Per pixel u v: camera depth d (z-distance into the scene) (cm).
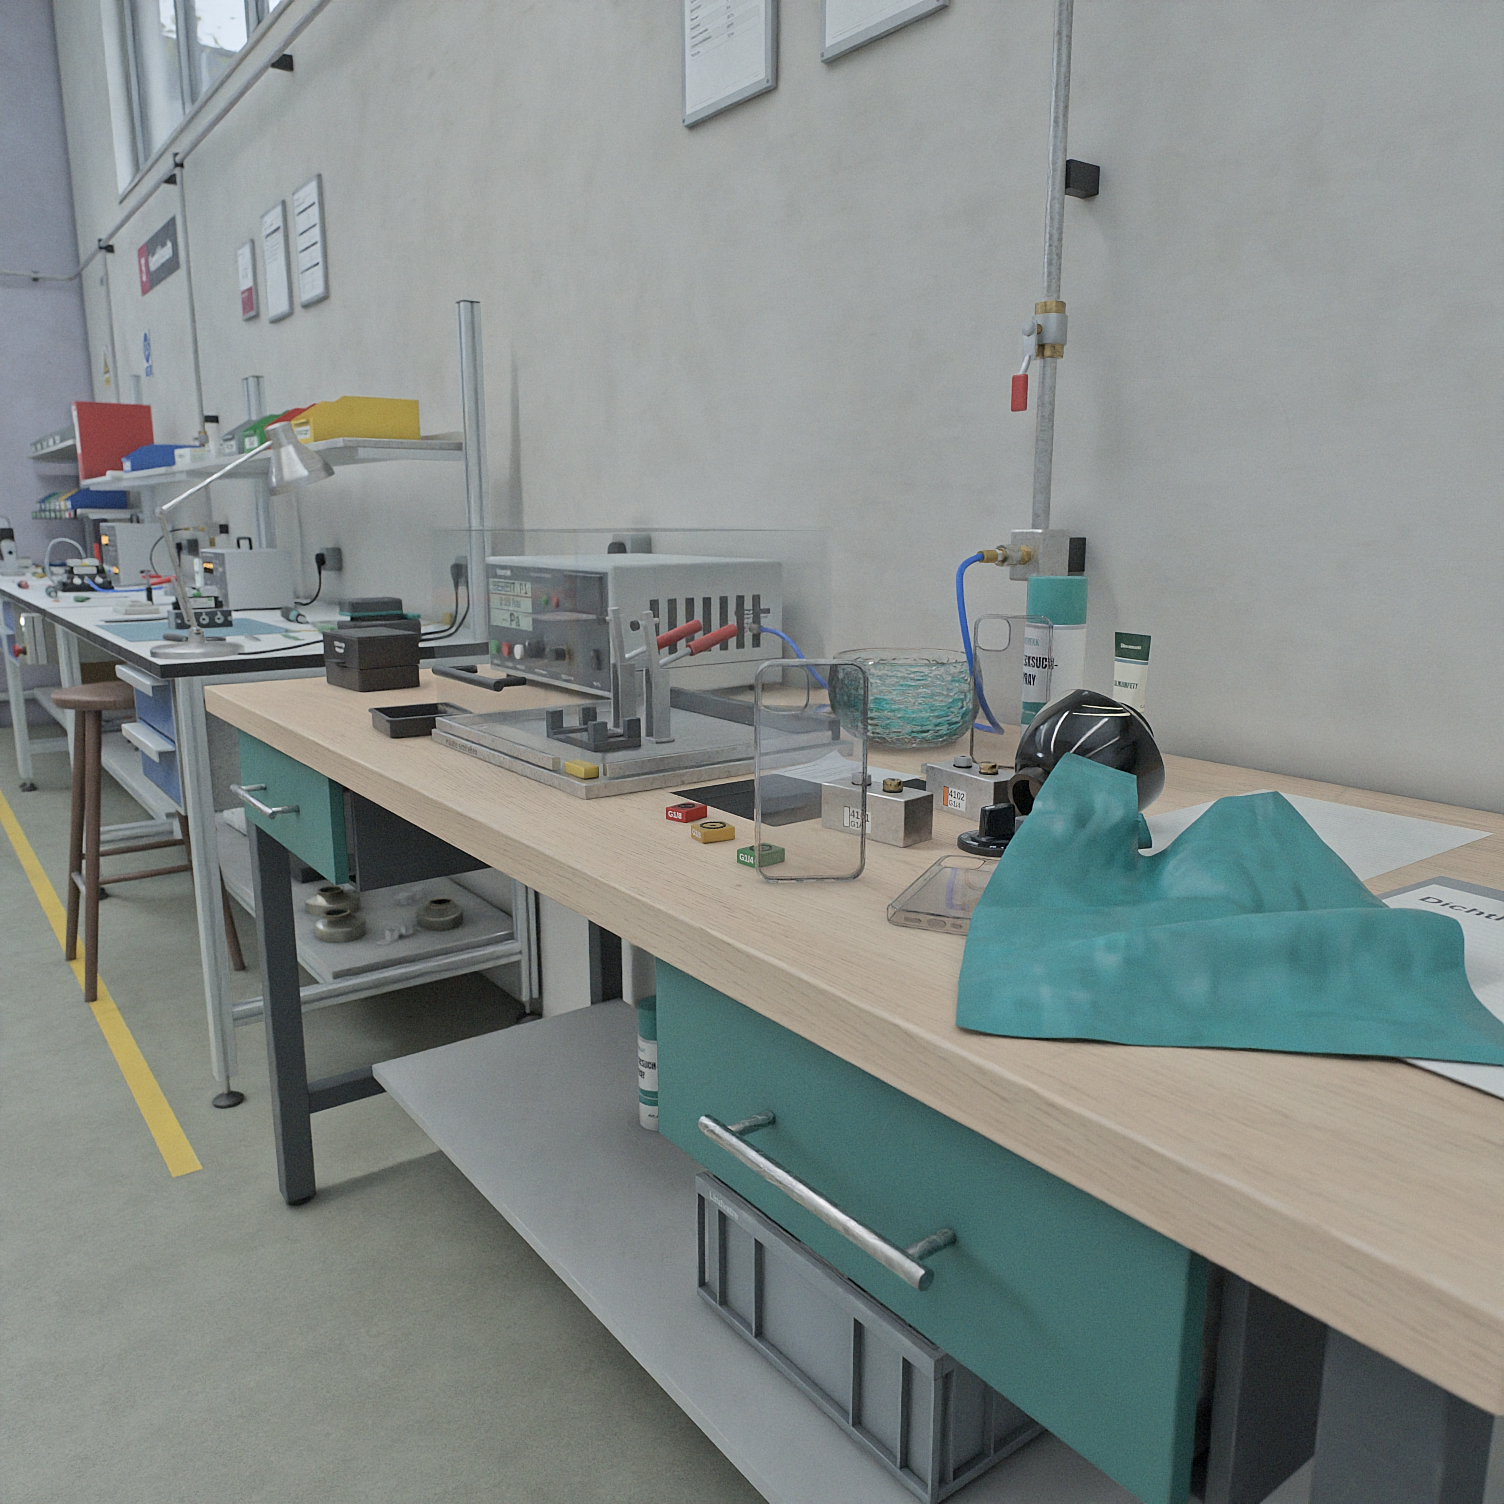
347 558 355.0
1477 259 104.0
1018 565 138.5
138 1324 174.5
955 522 157.1
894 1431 118.5
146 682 230.4
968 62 146.4
